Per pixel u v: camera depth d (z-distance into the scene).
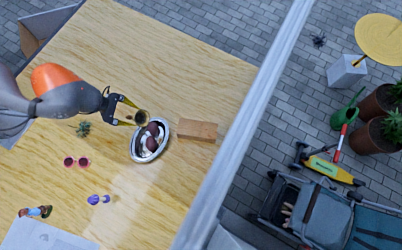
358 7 2.650
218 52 1.356
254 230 1.834
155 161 1.134
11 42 2.357
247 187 1.944
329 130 2.135
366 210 1.313
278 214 1.702
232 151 0.434
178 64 1.321
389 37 1.714
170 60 1.329
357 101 2.244
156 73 1.298
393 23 1.761
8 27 2.418
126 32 1.386
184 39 1.380
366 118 2.109
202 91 1.268
